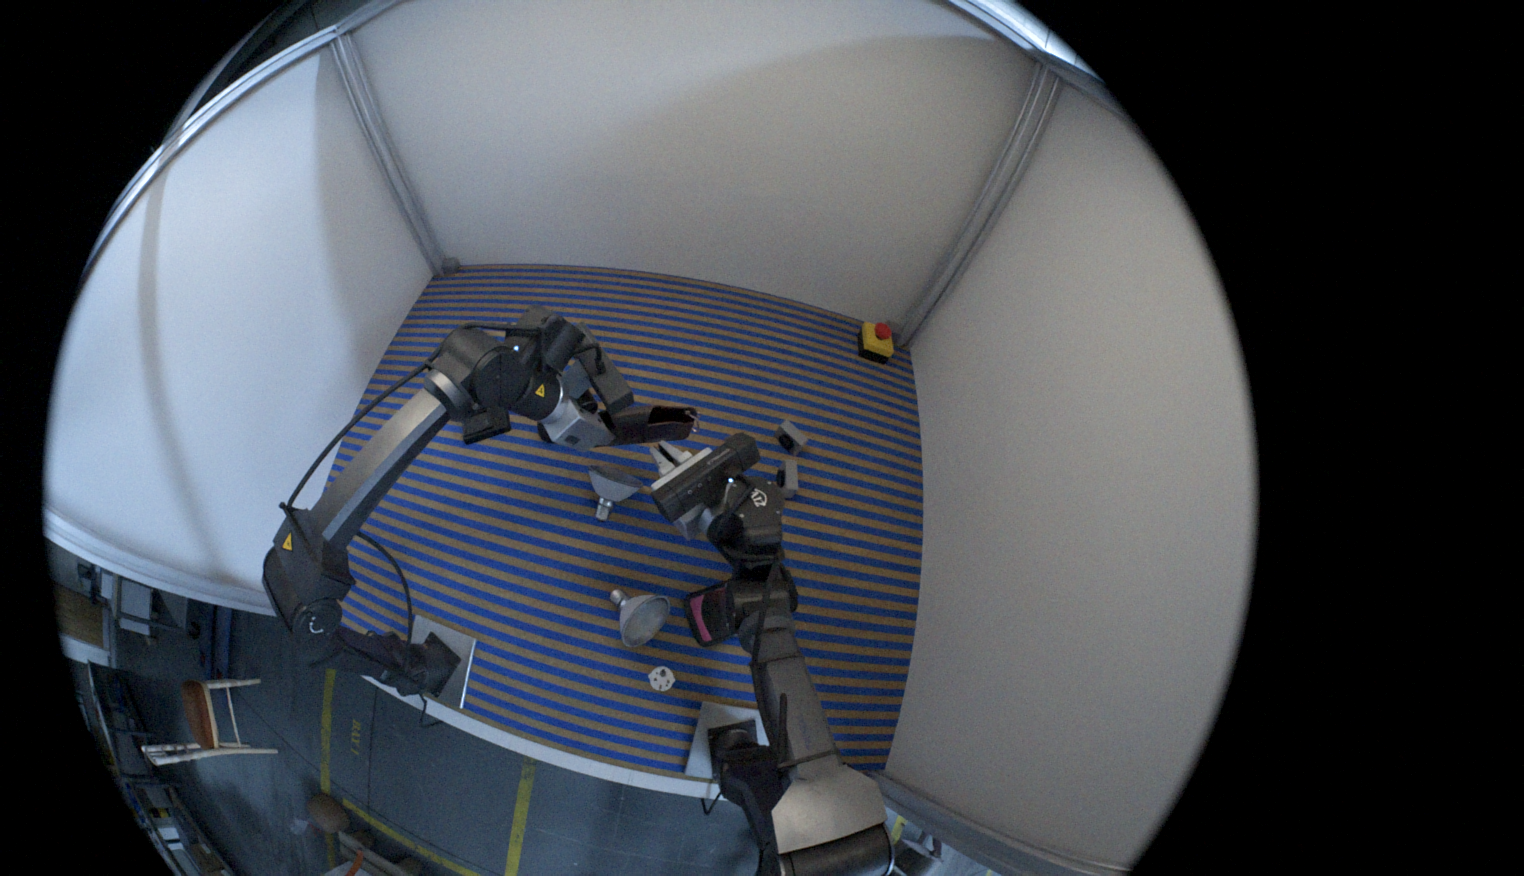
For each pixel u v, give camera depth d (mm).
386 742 1197
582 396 468
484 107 457
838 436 730
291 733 1152
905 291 691
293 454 607
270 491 553
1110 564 201
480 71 371
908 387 768
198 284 243
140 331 145
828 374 775
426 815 1095
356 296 667
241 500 473
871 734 553
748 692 593
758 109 424
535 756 564
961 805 298
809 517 682
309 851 892
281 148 260
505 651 619
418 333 845
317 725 1187
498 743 569
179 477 306
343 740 1178
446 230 793
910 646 599
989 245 434
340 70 234
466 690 596
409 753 1189
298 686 1241
